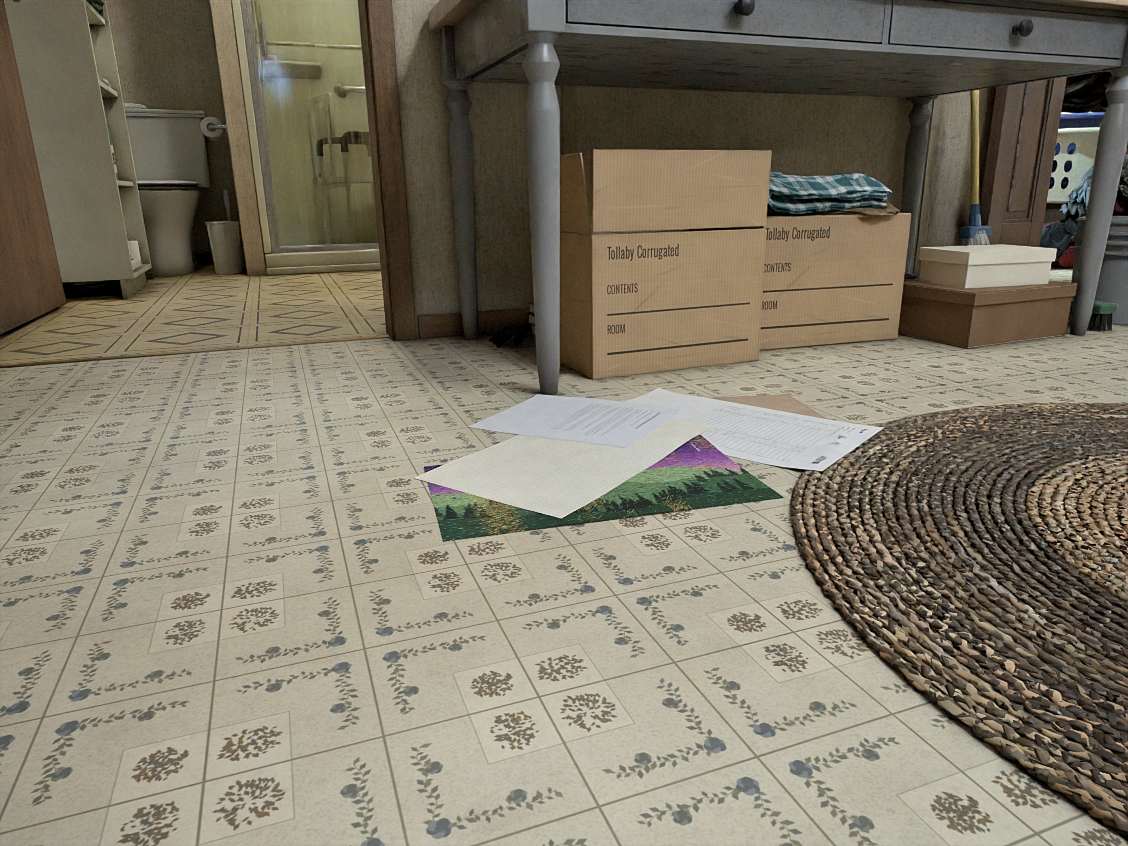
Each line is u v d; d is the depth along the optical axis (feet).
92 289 10.233
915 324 6.166
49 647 2.104
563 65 5.184
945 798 1.542
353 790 1.585
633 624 2.175
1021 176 8.002
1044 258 5.949
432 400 4.542
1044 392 4.524
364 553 2.626
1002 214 7.940
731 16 4.406
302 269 11.780
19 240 7.416
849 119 7.412
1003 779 1.589
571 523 2.827
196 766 1.658
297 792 1.582
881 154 7.654
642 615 2.220
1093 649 2.003
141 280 10.347
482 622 2.196
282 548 2.672
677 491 3.113
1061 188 11.512
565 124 6.409
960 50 5.046
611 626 2.166
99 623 2.219
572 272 5.069
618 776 1.612
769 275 5.639
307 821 1.508
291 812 1.531
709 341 5.263
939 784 1.578
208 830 1.490
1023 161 7.955
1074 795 1.523
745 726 1.757
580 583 2.405
